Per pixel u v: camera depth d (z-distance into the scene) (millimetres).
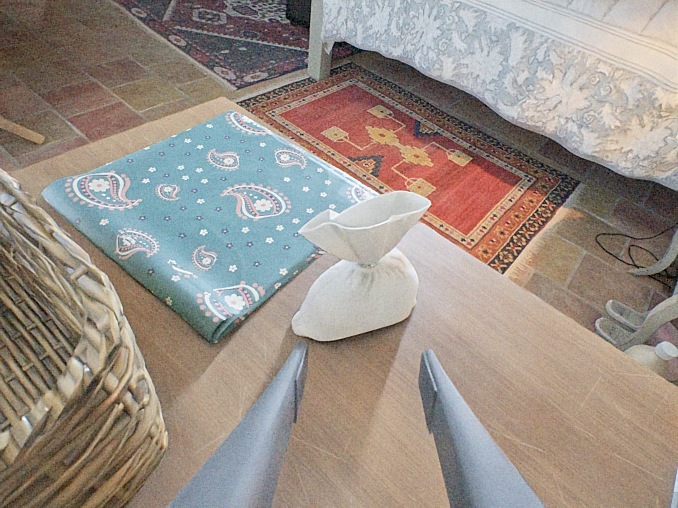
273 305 277
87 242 292
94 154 358
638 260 1495
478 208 1566
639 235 1597
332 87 2078
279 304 278
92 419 115
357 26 1685
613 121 1271
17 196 145
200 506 80
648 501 223
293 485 206
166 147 372
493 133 1992
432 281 310
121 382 122
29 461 97
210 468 90
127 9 2401
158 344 247
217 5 2632
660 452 243
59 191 309
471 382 257
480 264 329
